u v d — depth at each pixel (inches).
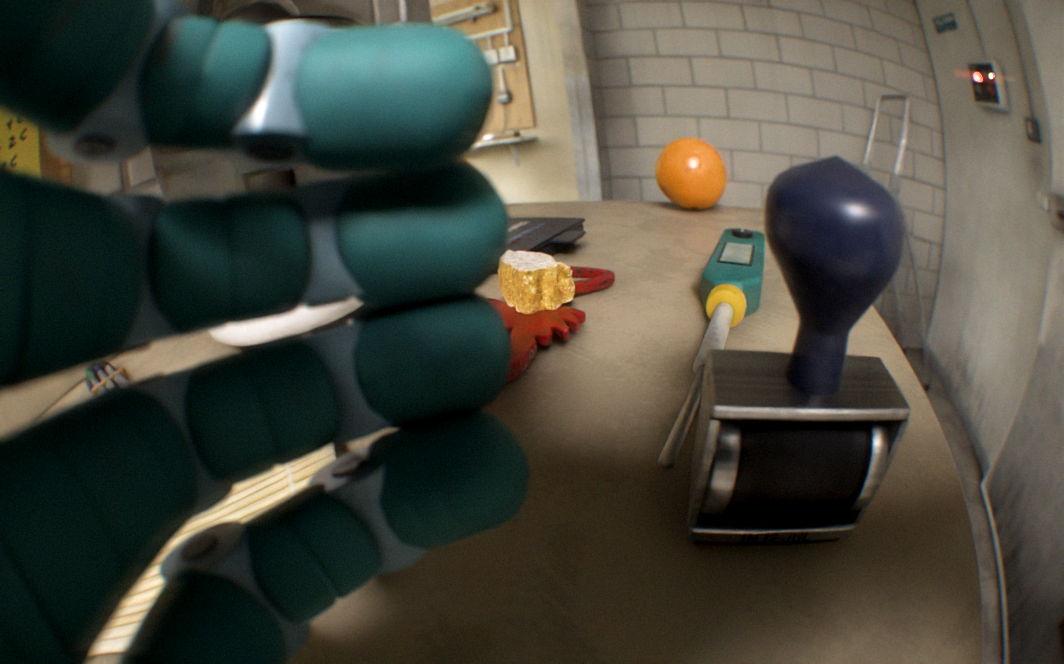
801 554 3.18
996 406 26.39
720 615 2.91
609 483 4.77
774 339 7.02
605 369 7.00
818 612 2.50
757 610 2.82
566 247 13.77
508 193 88.20
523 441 5.68
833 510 3.16
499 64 74.51
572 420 5.94
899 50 35.30
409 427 2.75
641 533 4.03
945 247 46.31
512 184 86.88
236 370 2.07
